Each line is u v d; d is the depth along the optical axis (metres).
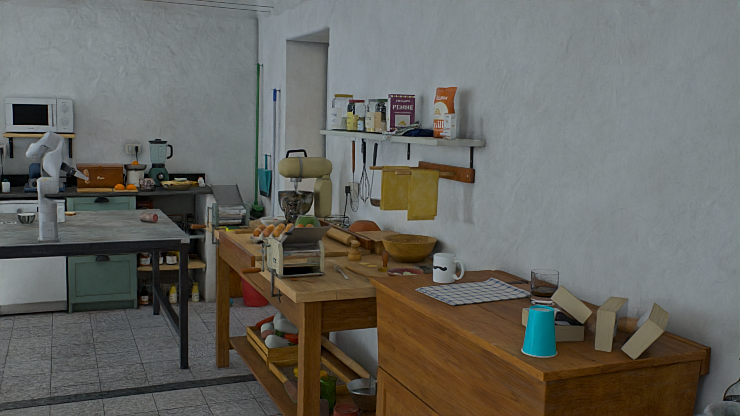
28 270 5.232
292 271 2.955
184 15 5.996
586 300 2.406
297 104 5.597
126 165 5.731
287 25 5.442
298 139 5.634
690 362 1.919
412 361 2.420
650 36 2.118
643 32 2.143
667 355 1.866
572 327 1.959
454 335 2.141
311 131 5.667
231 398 3.879
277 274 2.898
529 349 1.837
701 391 1.979
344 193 4.435
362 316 2.848
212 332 5.030
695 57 1.971
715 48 1.910
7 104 5.256
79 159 5.821
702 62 1.950
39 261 5.254
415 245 3.178
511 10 2.759
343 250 3.401
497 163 2.873
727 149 1.883
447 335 2.181
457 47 3.140
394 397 2.582
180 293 4.231
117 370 4.250
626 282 2.234
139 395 3.886
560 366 1.760
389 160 3.819
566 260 2.497
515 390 1.861
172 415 3.643
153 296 5.393
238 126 6.283
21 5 5.528
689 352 1.895
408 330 2.433
